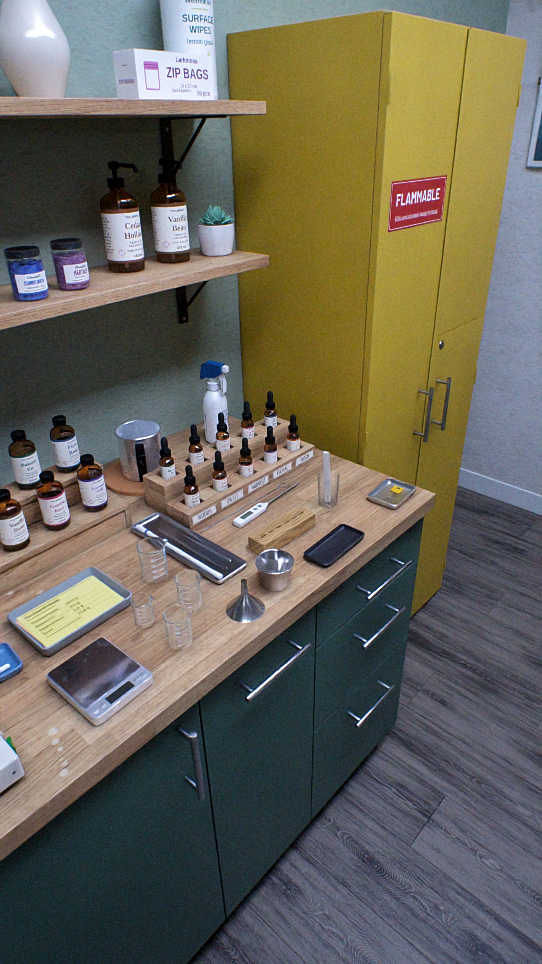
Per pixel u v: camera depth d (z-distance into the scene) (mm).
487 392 2819
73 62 1128
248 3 1362
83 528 1163
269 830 1346
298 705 1237
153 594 1075
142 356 1479
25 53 926
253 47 1313
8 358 1230
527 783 1706
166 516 1269
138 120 1264
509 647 2153
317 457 1507
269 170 1415
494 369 2751
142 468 1329
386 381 1527
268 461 1415
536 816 1623
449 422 1909
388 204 1281
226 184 1491
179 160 1320
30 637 958
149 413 1556
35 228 1182
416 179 1326
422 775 1735
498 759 1773
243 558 1160
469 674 2051
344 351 1478
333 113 1250
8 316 980
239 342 1713
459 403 1917
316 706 1306
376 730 1665
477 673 2054
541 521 2828
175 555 1153
